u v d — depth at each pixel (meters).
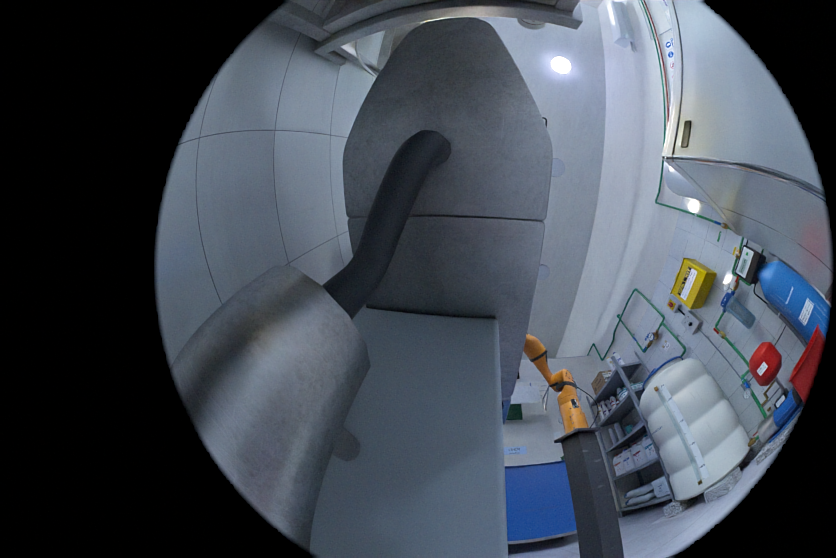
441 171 0.320
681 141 0.267
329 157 0.386
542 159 0.313
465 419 0.231
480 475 0.159
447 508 0.113
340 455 0.125
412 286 0.417
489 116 0.281
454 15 0.179
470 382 0.291
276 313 0.080
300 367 0.078
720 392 0.584
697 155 0.231
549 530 0.555
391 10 0.132
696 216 1.148
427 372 0.300
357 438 0.170
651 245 1.859
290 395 0.061
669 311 1.528
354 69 0.324
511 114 0.279
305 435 0.057
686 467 0.392
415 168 0.226
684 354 1.226
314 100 0.249
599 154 2.758
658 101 1.275
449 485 0.142
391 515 0.087
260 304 0.074
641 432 1.339
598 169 2.870
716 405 0.526
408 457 0.167
